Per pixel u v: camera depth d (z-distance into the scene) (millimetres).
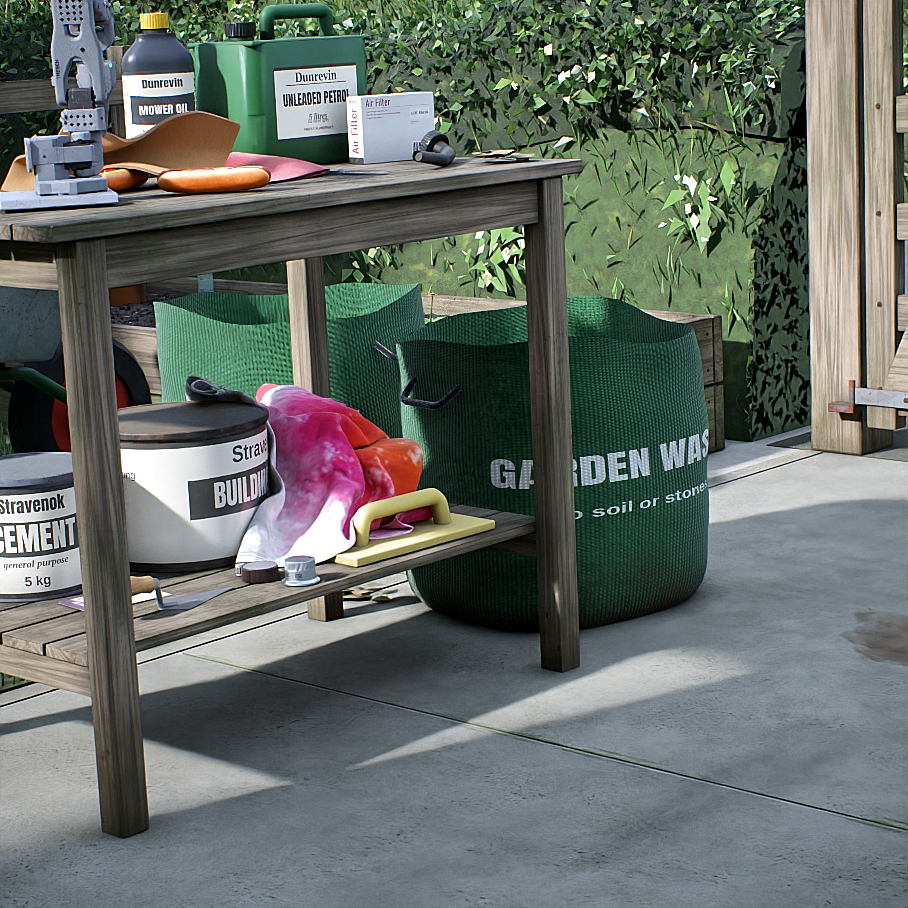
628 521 3581
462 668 3422
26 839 2788
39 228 2609
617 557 3582
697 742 3033
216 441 3137
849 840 2659
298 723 3193
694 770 2924
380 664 3463
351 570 3126
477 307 5363
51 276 2692
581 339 3495
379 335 4066
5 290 4246
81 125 2879
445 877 2604
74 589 3060
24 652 2864
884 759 2933
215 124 3140
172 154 3161
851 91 4692
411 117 3414
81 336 2653
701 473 3697
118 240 2689
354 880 2608
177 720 3233
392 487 3317
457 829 2754
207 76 3360
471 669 3415
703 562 3733
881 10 4582
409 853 2683
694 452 3670
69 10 2837
